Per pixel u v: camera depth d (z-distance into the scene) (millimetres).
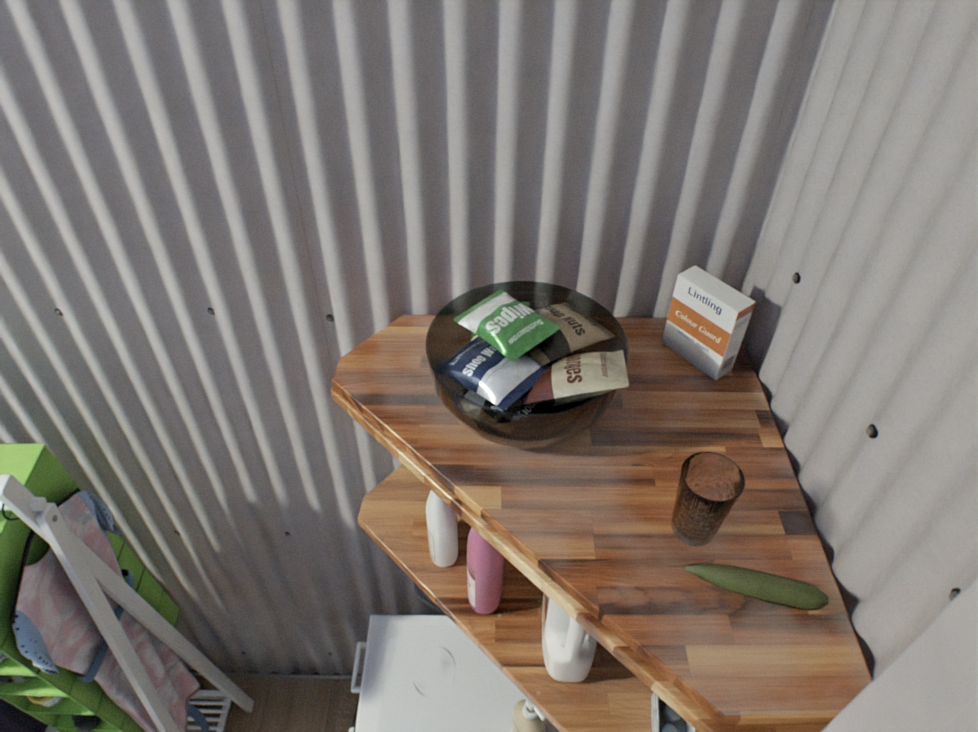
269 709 2403
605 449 1067
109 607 1434
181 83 1015
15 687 1433
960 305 682
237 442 1568
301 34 952
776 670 820
